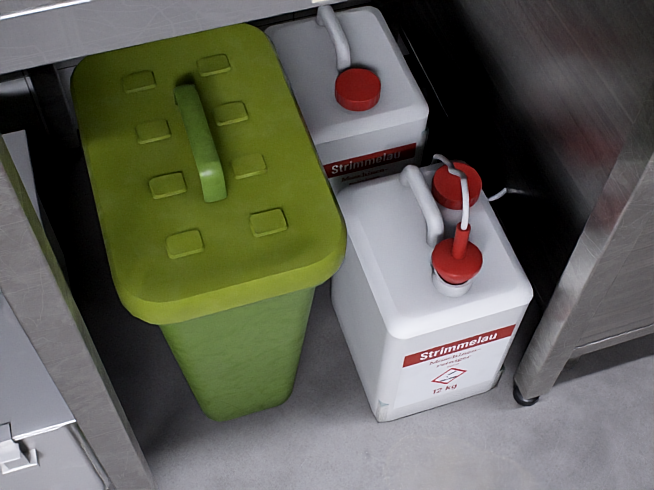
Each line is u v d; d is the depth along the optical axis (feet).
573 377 4.355
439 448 4.148
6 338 3.290
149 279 2.877
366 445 4.148
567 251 3.674
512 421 4.227
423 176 3.836
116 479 3.367
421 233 3.678
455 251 3.381
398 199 3.768
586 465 4.117
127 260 2.910
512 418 4.235
